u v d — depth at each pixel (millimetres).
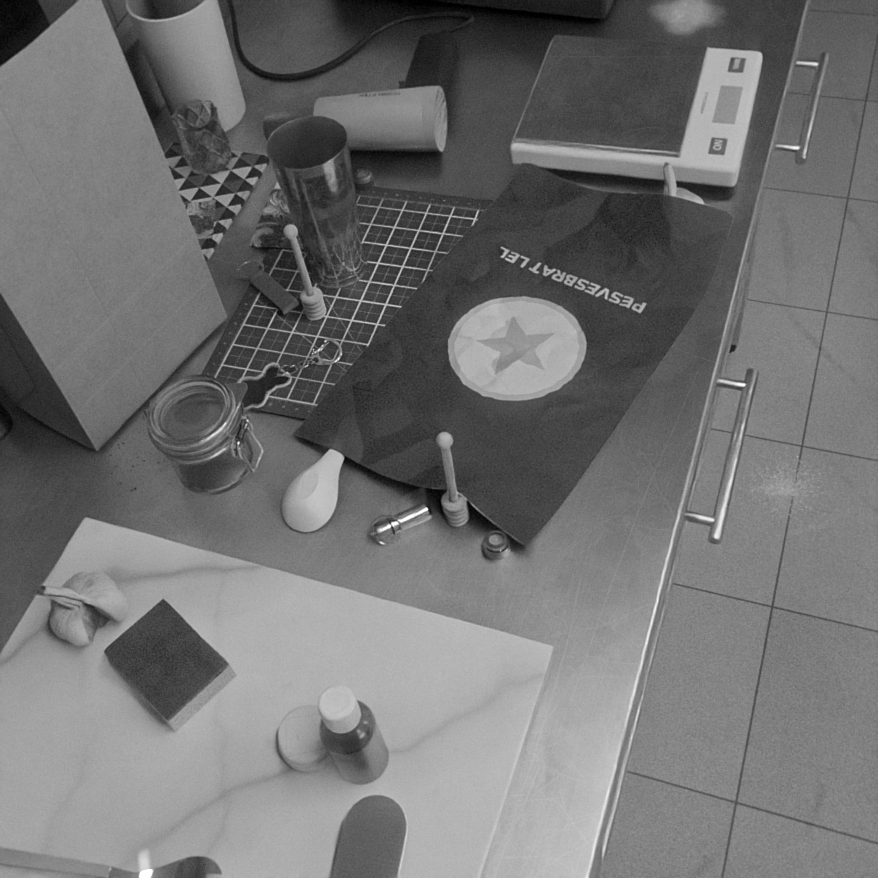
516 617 828
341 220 988
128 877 716
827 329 2100
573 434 920
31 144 772
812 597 1776
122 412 977
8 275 806
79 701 805
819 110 2475
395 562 869
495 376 968
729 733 1662
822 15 2680
